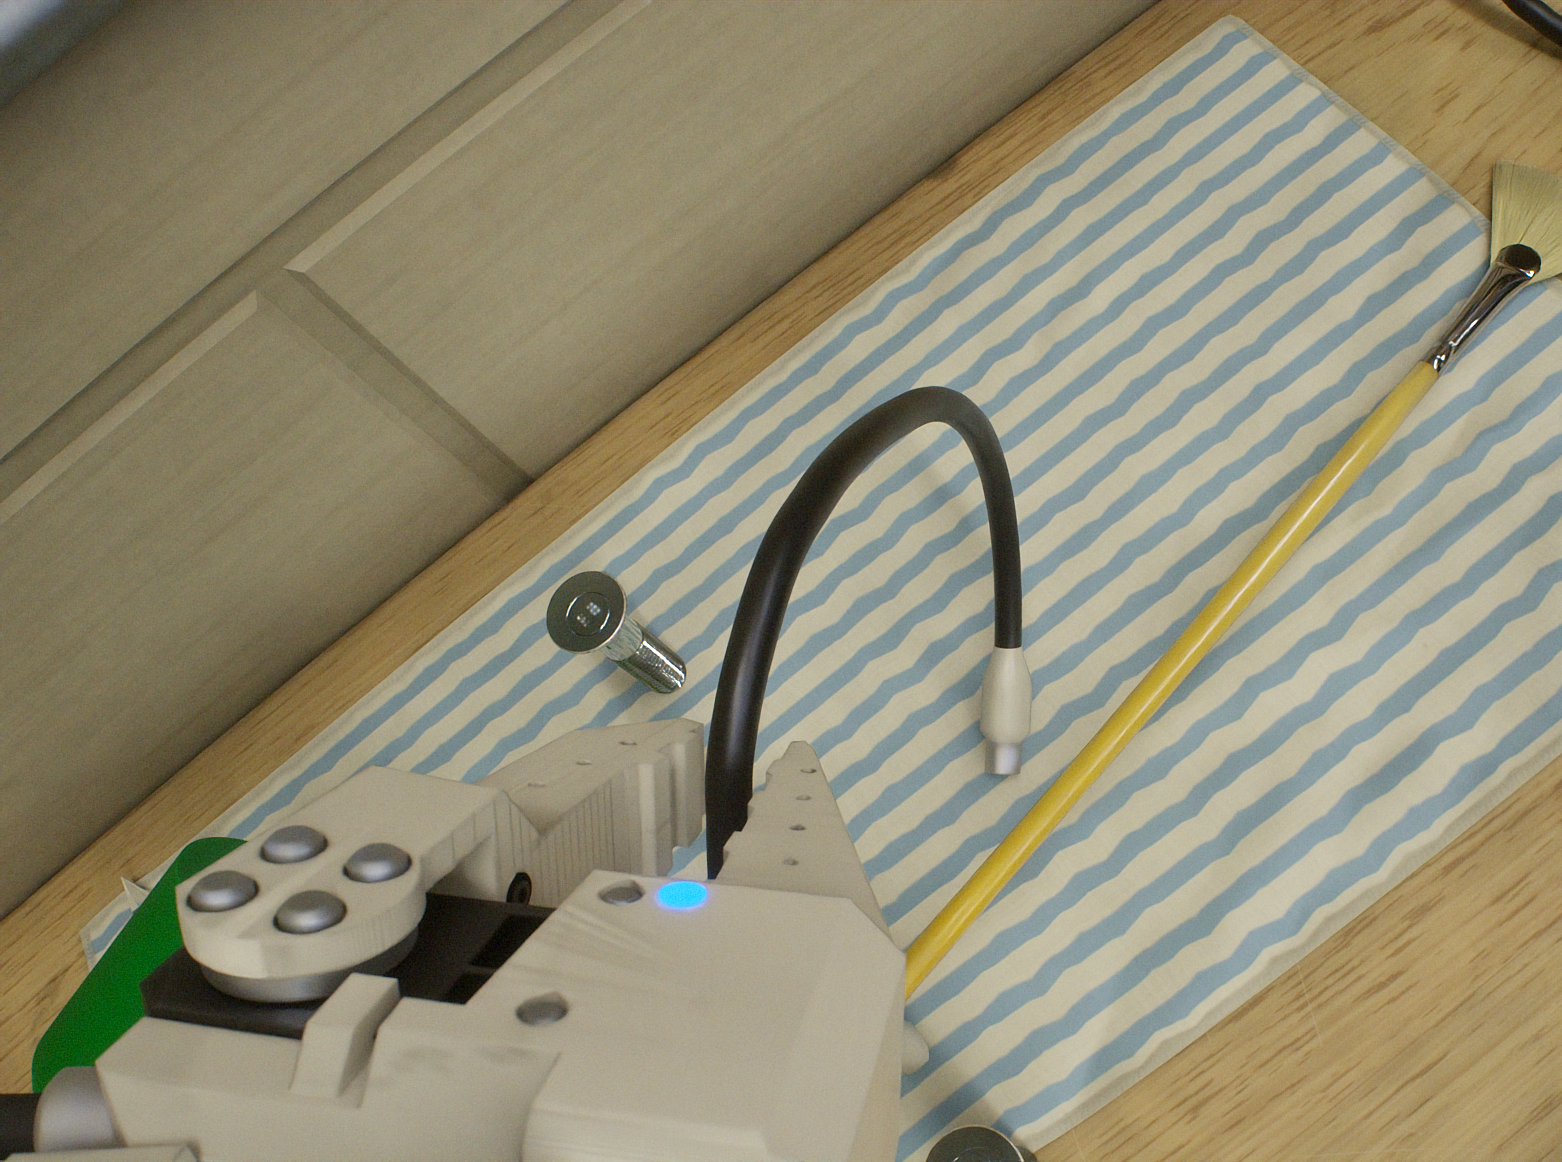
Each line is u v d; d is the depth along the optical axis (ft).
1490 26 1.278
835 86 1.213
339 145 0.963
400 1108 0.361
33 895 1.333
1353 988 1.041
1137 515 1.197
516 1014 0.381
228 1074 0.371
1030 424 1.246
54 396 0.966
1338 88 1.291
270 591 1.251
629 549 1.297
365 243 1.039
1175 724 1.132
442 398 1.209
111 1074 0.367
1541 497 1.124
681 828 0.652
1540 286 1.182
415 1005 0.381
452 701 1.288
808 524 0.653
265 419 1.104
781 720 1.209
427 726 1.285
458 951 0.431
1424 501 1.145
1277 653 1.132
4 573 1.050
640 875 0.457
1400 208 1.234
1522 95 1.247
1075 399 1.244
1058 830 1.126
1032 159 1.340
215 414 1.069
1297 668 1.125
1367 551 1.142
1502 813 1.057
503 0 0.956
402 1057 0.367
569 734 0.634
